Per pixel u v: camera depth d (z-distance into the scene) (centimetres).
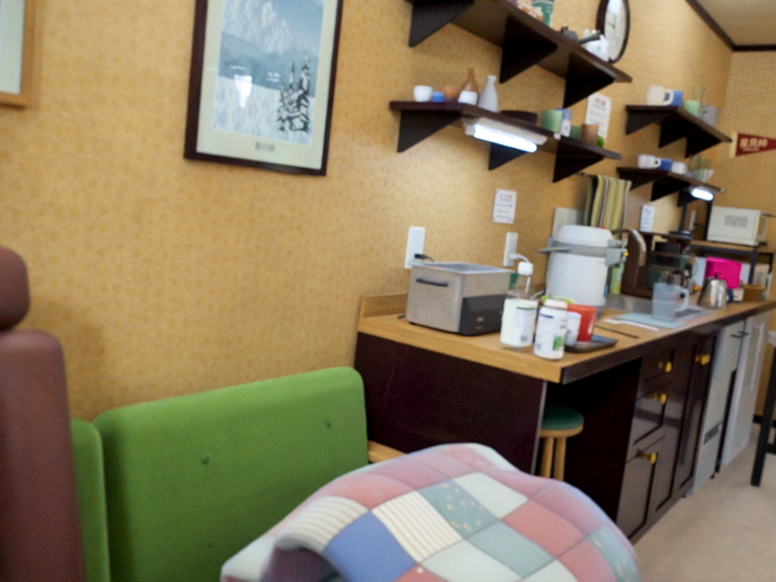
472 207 231.2
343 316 187.9
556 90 265.9
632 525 244.4
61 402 97.9
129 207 132.7
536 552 112.1
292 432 149.8
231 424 137.7
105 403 135.3
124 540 120.9
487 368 169.1
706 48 412.0
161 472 125.1
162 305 142.1
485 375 169.5
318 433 156.0
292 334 173.5
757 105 452.5
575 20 269.2
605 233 247.9
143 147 132.9
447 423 176.4
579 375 165.1
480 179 232.4
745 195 458.6
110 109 126.5
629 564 123.8
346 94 174.8
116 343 135.1
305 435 152.7
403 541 105.1
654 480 255.1
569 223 292.5
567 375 159.1
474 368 171.3
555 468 226.4
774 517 307.6
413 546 105.1
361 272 190.9
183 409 131.5
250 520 139.2
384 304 198.7
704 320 267.9
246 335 161.5
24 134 115.3
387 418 187.7
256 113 151.3
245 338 161.4
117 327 134.8
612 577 116.7
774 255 446.8
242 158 149.4
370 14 177.0
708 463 331.1
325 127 168.2
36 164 117.6
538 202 269.1
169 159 137.8
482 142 229.6
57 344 99.5
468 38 213.5
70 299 126.3
